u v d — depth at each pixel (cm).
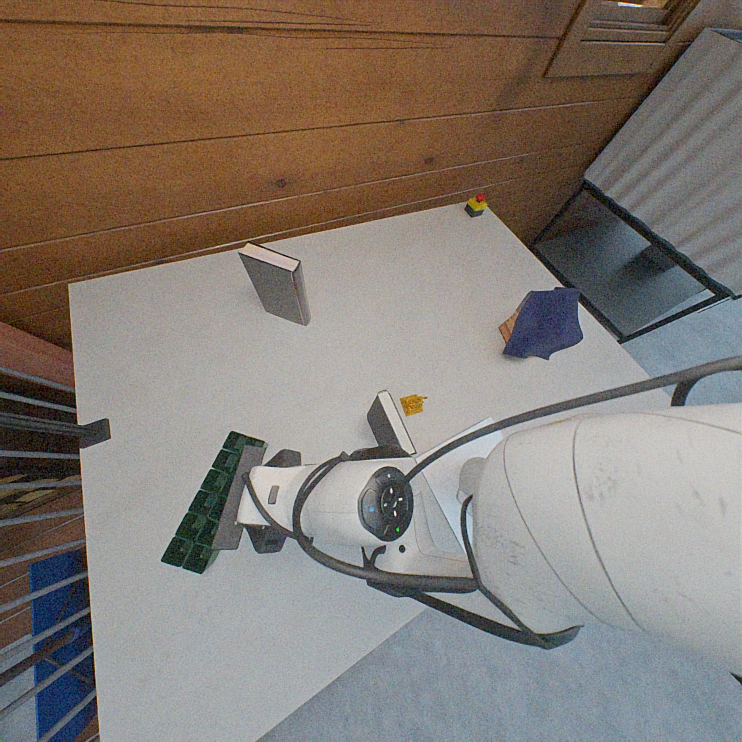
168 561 48.1
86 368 65.6
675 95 122.6
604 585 10.2
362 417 69.7
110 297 75.0
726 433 8.8
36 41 45.0
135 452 59.1
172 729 42.7
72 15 44.6
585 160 158.8
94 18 45.8
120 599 48.4
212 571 51.9
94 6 44.8
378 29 64.5
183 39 52.1
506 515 14.0
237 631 48.7
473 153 112.3
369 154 90.6
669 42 109.7
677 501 8.6
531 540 12.6
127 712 42.8
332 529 22.9
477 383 79.1
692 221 133.7
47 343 88.4
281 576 53.0
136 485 56.4
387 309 86.8
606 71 107.1
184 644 47.0
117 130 58.1
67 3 43.5
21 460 91.4
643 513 9.2
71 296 73.5
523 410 77.2
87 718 84.8
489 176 129.7
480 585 15.4
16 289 74.6
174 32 50.9
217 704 44.5
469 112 95.2
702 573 7.9
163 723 42.8
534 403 78.7
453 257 102.6
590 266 209.1
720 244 128.3
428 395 75.1
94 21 46.0
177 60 53.9
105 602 48.0
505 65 86.9
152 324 73.1
